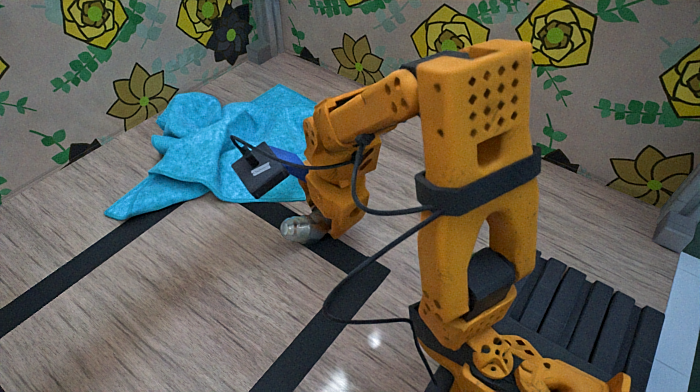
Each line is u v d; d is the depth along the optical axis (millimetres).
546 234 486
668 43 413
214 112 571
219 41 659
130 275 446
